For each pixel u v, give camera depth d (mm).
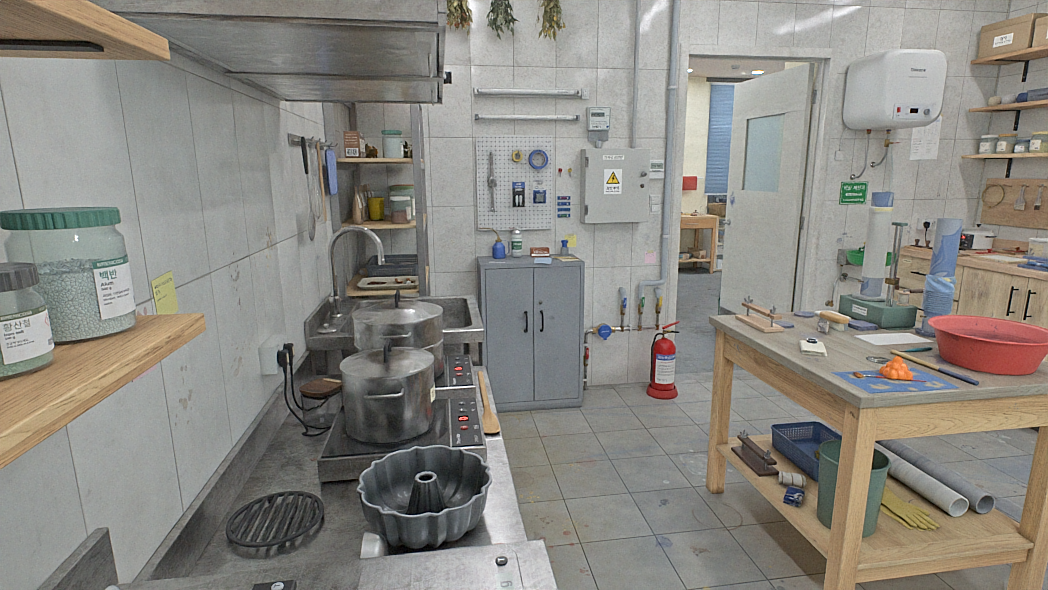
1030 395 1670
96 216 541
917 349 1911
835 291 3895
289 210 1808
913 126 3394
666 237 3558
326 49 1015
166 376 974
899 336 2085
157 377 944
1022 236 3634
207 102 1194
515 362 3288
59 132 723
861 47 3559
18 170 650
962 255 3448
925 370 1737
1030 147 3419
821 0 3457
